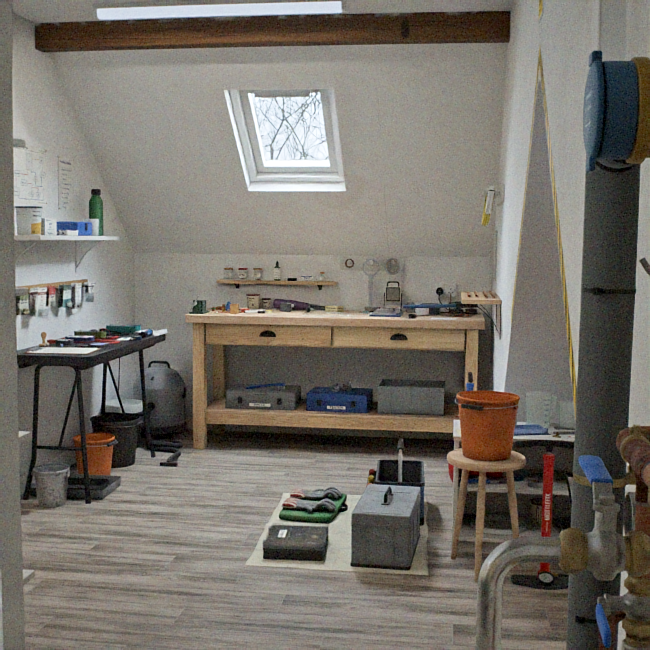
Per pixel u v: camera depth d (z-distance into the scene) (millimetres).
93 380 5616
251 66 4845
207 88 5000
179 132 5297
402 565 3657
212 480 5004
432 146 5199
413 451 5747
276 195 5666
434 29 4432
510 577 3589
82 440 4543
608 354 947
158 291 6288
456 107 4944
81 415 4533
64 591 3392
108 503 4540
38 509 4420
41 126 4820
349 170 5424
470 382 5132
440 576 3597
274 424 5689
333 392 5760
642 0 1203
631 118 667
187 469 5237
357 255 6077
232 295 6219
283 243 6048
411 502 3833
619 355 947
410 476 4659
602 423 954
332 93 5040
